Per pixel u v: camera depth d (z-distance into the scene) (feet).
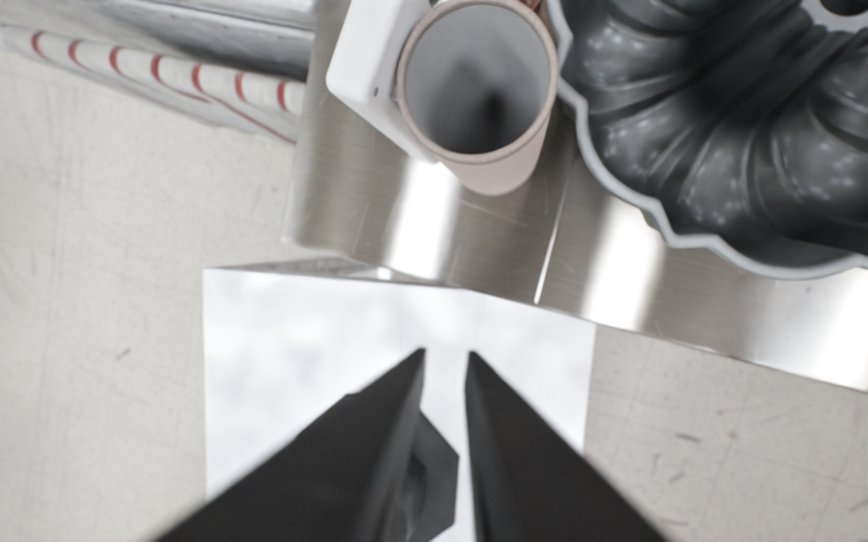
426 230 1.014
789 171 0.847
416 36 0.535
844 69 0.808
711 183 0.882
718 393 3.790
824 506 3.756
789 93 0.719
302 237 1.070
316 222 1.059
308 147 1.039
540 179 0.956
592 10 0.826
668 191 0.889
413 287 1.472
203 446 4.797
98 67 1.535
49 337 4.973
